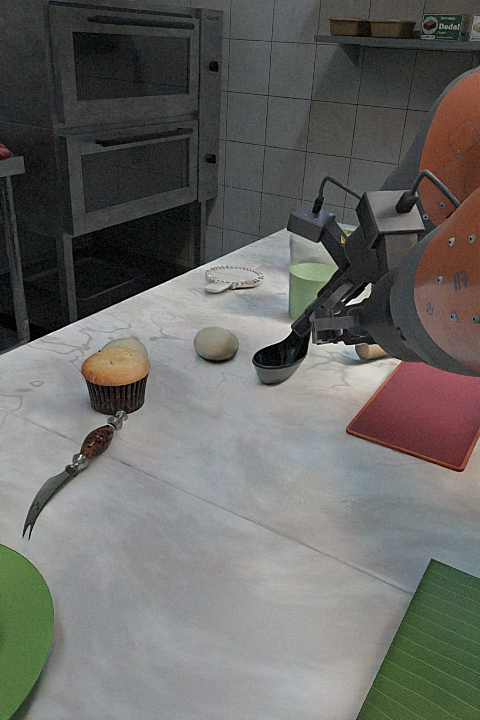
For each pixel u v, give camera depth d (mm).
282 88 2592
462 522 561
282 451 643
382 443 660
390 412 716
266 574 495
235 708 396
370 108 2440
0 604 442
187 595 473
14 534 520
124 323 905
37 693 399
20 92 2043
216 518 549
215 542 523
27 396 714
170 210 3120
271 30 2528
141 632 442
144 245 3293
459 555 525
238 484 592
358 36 2205
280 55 2546
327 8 2387
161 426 673
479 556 525
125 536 524
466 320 312
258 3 2515
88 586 476
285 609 466
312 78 2513
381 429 683
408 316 390
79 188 2150
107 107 2160
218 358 800
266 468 616
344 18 2167
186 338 871
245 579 489
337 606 471
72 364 787
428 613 454
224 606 465
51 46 1938
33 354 805
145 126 2360
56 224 2184
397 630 452
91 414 687
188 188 2694
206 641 438
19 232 2968
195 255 3038
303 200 2729
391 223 492
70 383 744
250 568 500
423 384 779
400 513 568
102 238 3364
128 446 637
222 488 586
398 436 673
